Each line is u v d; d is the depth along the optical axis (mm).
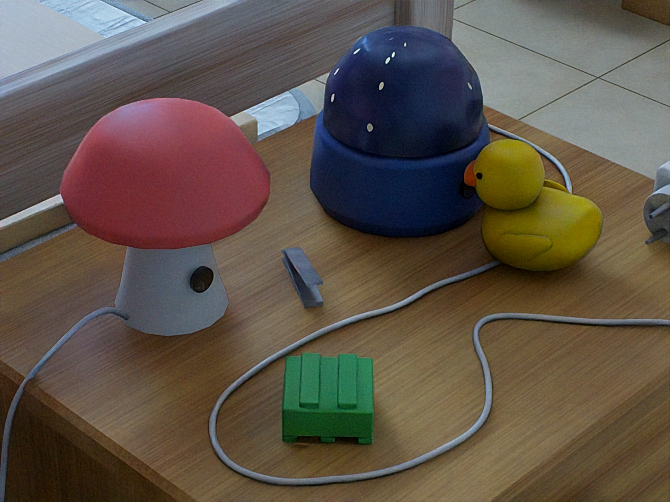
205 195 876
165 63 1128
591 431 874
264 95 1218
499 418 879
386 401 890
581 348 934
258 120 1370
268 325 948
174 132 885
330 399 855
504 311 964
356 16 1259
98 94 1094
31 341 932
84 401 887
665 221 1015
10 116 1045
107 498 926
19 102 1046
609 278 995
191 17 1135
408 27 1031
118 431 866
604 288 985
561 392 899
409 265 1003
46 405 890
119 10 1548
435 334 943
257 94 1211
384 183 1007
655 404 916
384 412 882
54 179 1095
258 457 849
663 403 974
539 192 981
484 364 914
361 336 940
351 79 1006
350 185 1018
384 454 853
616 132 2226
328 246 1020
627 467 973
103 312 922
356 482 834
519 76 2363
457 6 2563
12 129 1051
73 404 884
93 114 1098
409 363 919
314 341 936
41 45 1431
